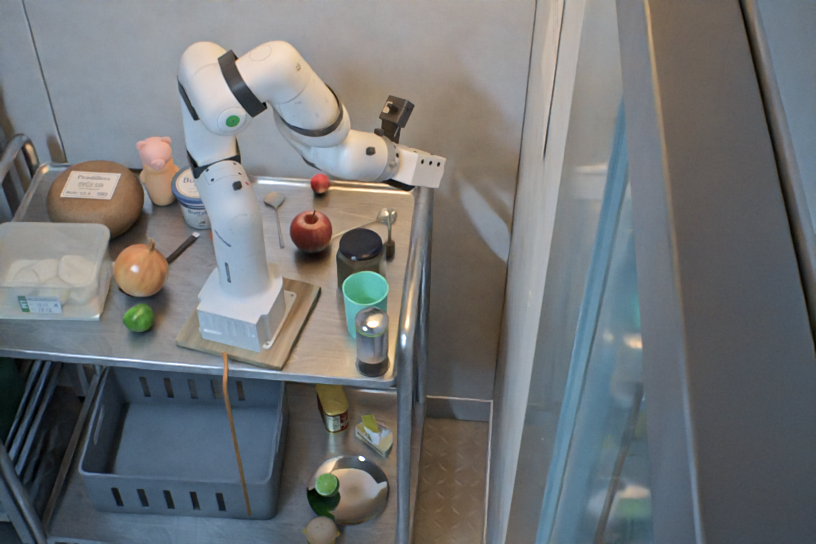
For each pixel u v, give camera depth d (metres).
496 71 1.948
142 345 1.798
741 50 0.302
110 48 1.980
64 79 2.042
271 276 1.787
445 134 2.066
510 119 2.026
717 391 0.218
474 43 1.908
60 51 1.994
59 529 2.266
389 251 1.942
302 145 1.663
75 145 2.164
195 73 1.512
